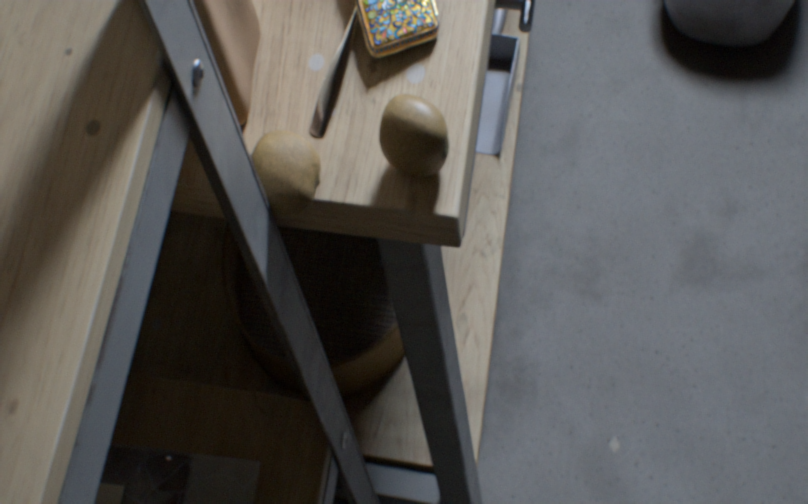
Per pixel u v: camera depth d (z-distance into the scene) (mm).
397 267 858
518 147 1681
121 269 521
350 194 740
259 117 775
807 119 1633
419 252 833
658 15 1740
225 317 1429
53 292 504
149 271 549
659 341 1529
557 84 1716
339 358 1372
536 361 1542
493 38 1495
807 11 1705
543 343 1551
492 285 1395
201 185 760
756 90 1663
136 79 545
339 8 803
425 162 709
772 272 1547
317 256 1445
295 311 790
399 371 1366
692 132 1650
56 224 518
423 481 1315
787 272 1544
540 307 1573
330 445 928
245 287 1430
